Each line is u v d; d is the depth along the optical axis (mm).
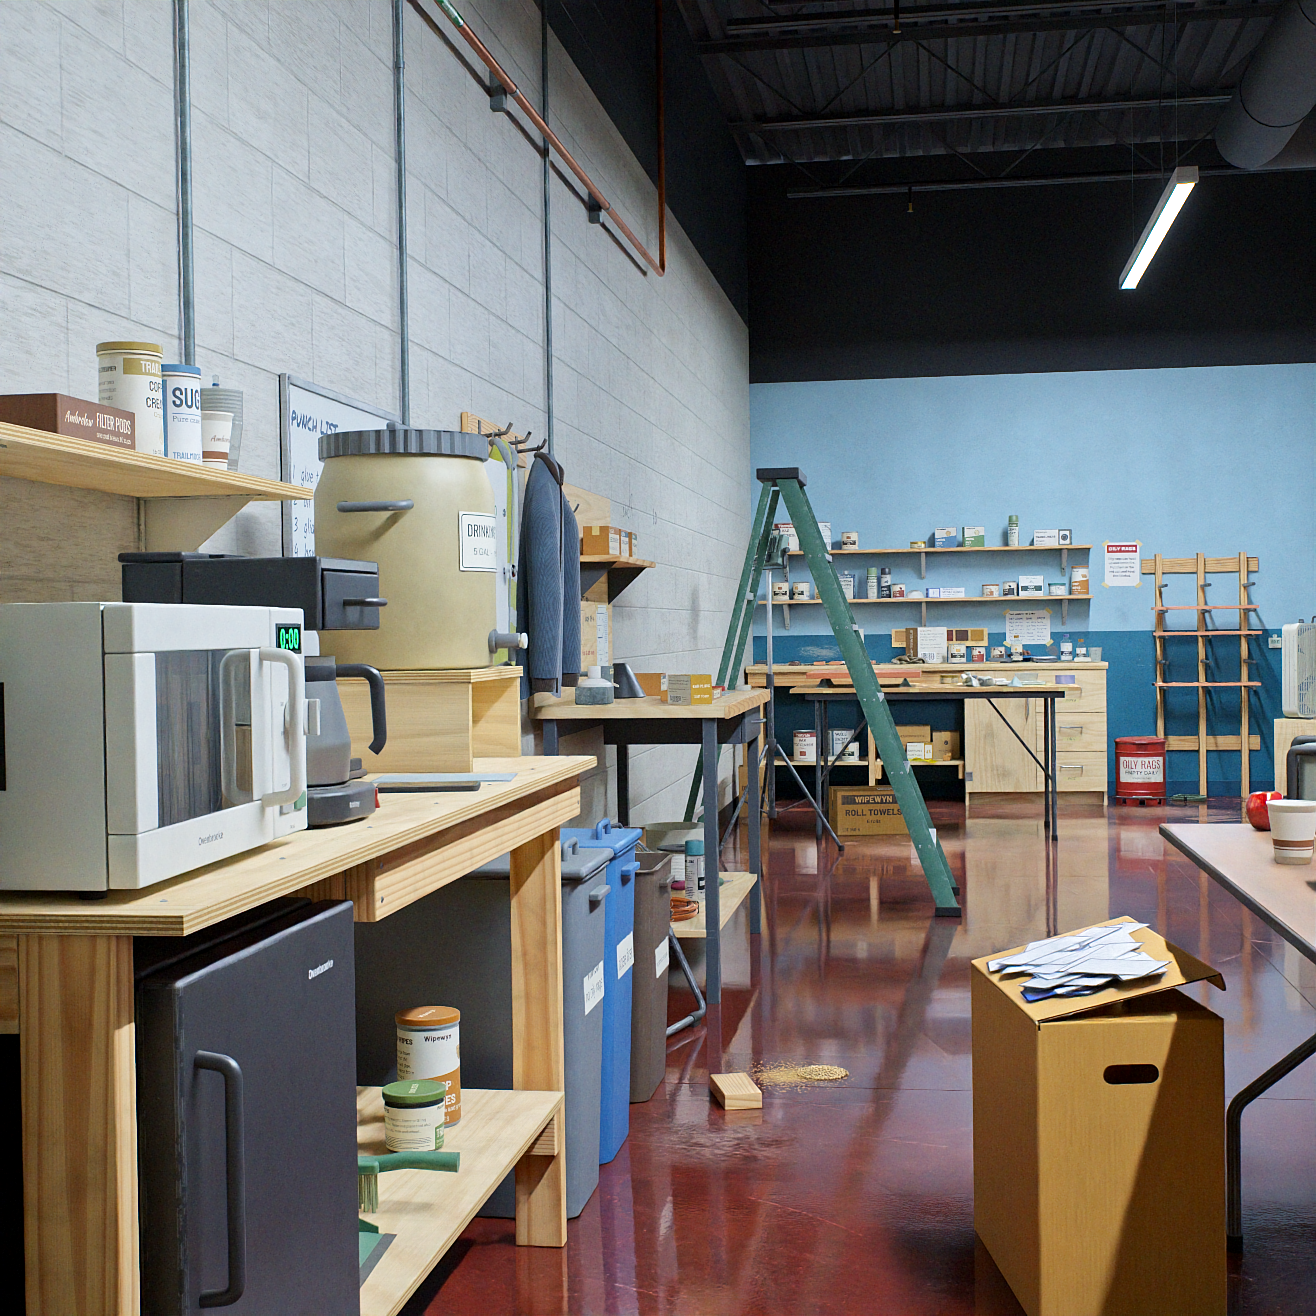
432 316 4395
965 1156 3755
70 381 2557
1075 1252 2800
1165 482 11334
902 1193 3517
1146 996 3202
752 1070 4508
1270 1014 5057
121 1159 1512
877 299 11603
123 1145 1516
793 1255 3180
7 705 1549
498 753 3259
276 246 3361
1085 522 11418
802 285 11680
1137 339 11346
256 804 1828
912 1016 5101
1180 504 11322
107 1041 1506
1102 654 11416
